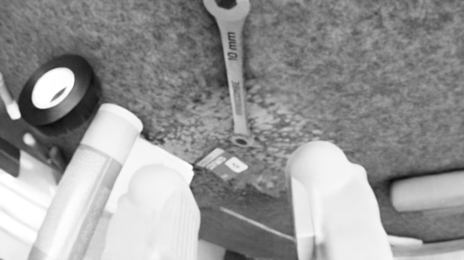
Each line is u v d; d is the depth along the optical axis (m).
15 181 1.554
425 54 0.131
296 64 0.168
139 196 0.116
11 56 0.270
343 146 0.225
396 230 0.375
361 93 0.170
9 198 1.501
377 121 0.187
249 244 0.767
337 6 0.128
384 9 0.121
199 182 0.411
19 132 0.572
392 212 0.317
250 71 0.184
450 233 0.342
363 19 0.129
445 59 0.129
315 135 0.223
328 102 0.187
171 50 0.189
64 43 0.219
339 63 0.157
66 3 0.178
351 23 0.133
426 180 0.212
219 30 0.163
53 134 0.200
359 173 0.111
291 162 0.116
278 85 0.188
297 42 0.154
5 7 0.199
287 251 0.710
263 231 0.556
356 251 0.083
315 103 0.192
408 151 0.205
